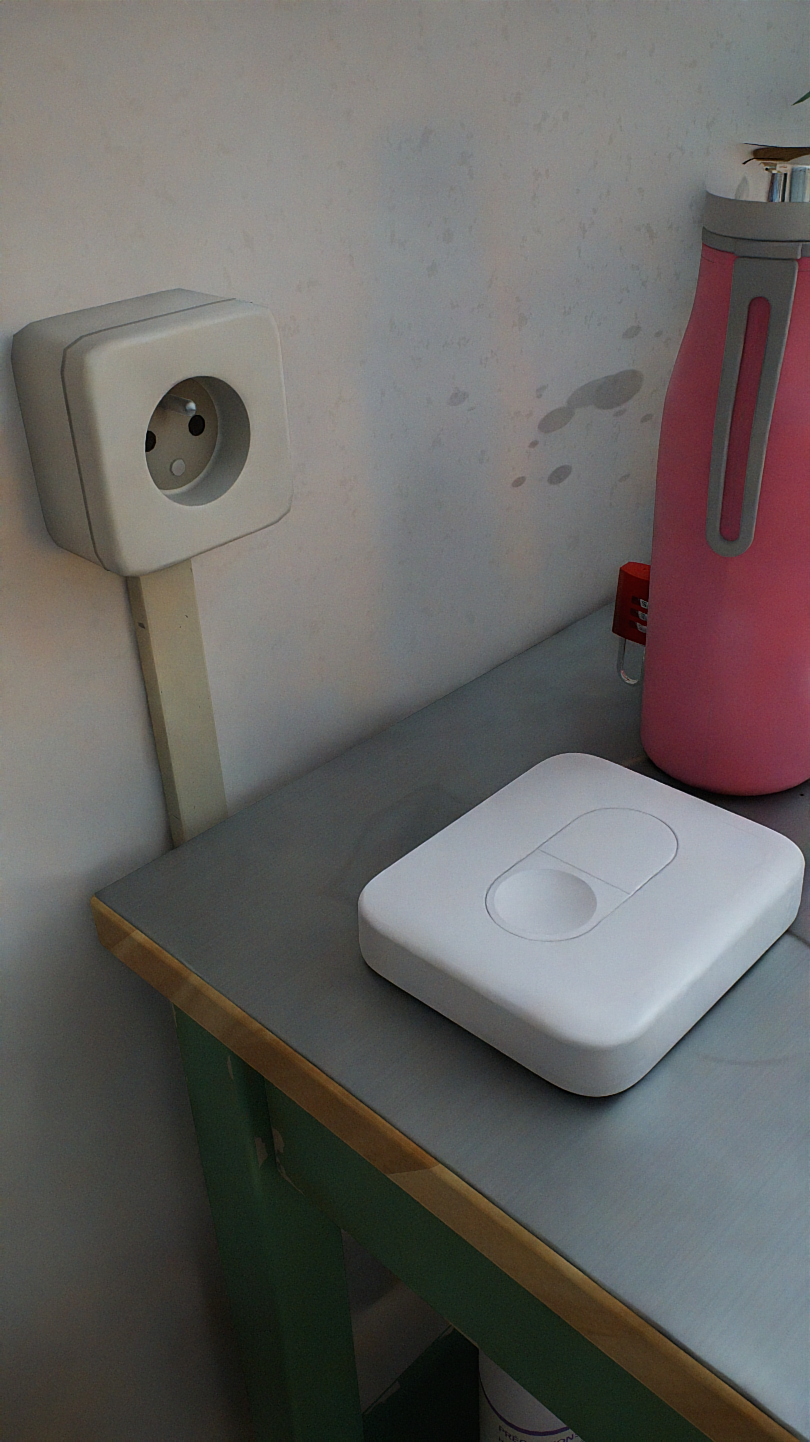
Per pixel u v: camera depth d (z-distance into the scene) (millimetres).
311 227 424
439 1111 339
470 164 467
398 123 435
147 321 356
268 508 400
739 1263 296
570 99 493
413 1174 335
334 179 423
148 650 427
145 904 421
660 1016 338
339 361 454
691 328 396
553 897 383
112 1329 557
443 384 498
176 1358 601
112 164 364
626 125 523
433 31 432
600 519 613
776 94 594
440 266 474
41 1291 514
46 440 366
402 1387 680
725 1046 355
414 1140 332
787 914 387
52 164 351
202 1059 453
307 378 446
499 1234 314
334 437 465
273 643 480
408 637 537
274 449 394
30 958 447
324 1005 376
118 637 425
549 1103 340
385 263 453
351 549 493
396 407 483
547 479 570
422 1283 419
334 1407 576
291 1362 533
